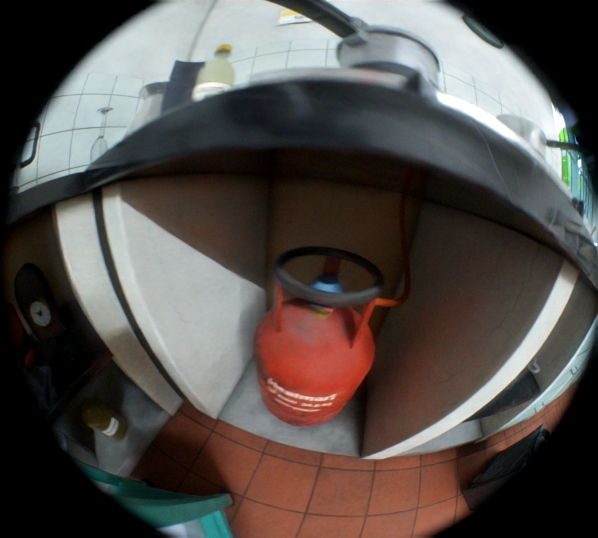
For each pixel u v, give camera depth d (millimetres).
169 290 294
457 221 313
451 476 187
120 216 169
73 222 149
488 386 133
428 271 439
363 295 276
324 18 81
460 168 55
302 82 57
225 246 462
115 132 330
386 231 612
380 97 52
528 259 112
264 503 215
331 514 179
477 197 74
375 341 792
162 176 222
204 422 460
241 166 202
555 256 62
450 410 179
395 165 75
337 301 265
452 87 287
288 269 775
